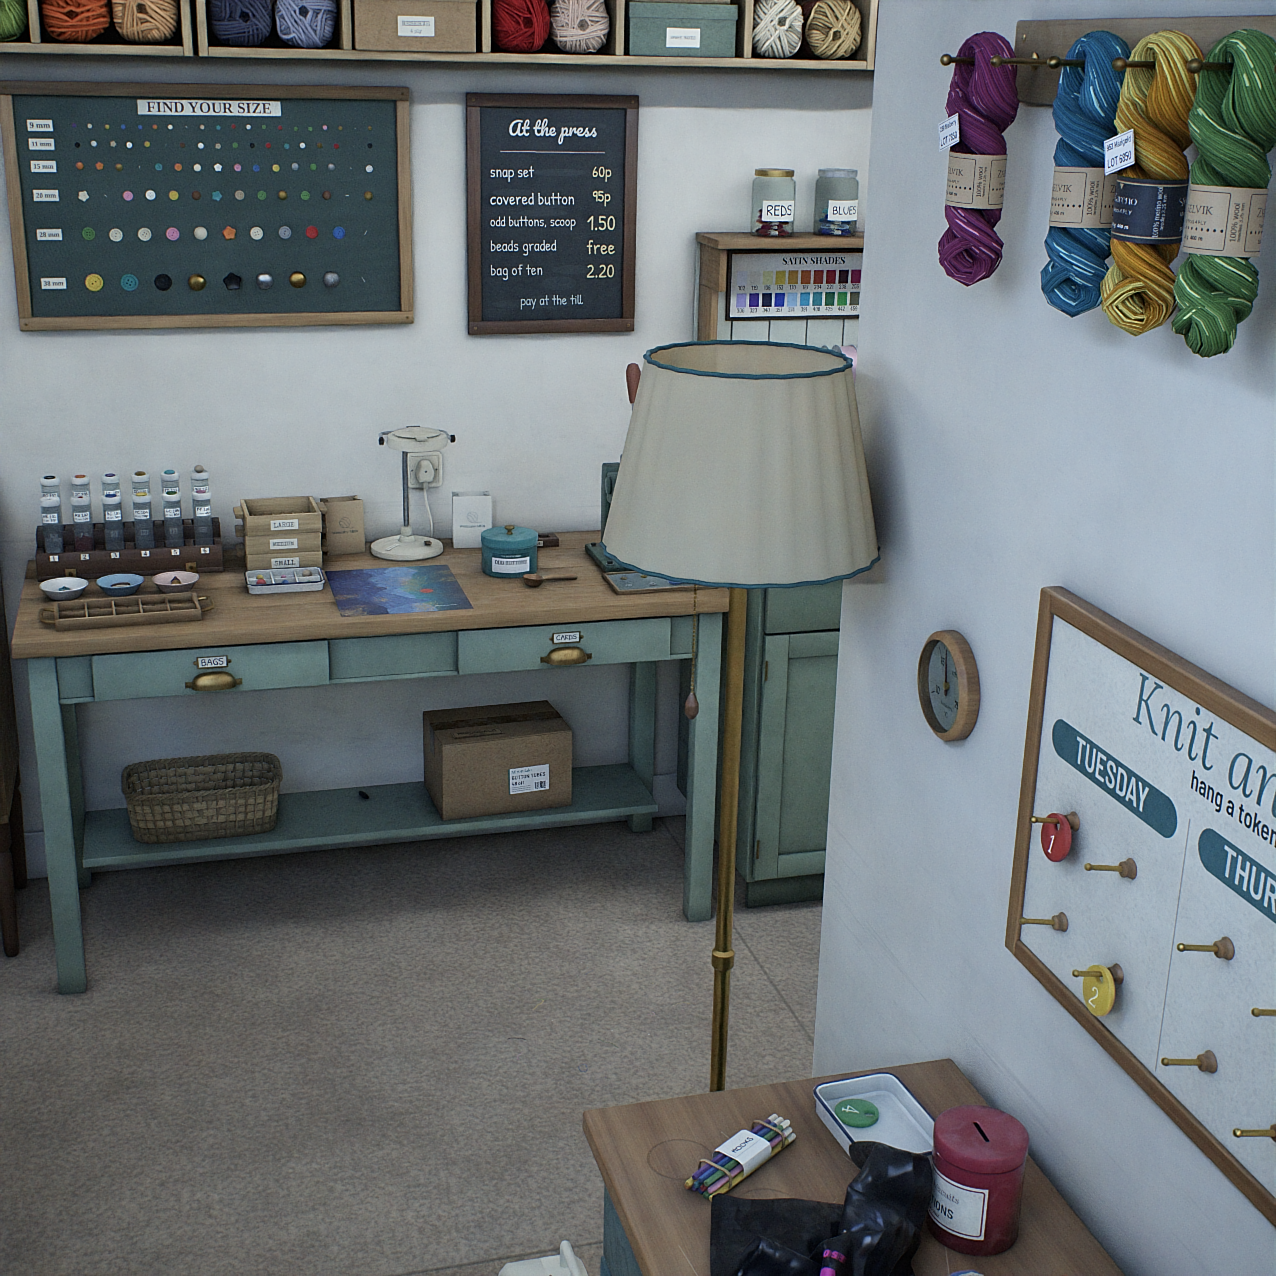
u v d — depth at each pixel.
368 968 3.797
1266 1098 1.475
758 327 4.214
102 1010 3.609
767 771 3.926
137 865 4.227
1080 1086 1.825
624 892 4.165
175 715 4.142
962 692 1.988
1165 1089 1.624
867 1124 1.941
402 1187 3.071
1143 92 1.435
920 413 2.095
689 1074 3.430
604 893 4.158
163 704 4.125
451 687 4.310
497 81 3.876
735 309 4.177
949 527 2.039
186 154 3.740
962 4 1.918
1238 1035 1.508
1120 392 1.658
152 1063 3.427
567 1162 3.151
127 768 4.045
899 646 2.203
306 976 3.758
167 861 4.245
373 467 4.080
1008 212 1.848
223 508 4.015
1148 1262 1.716
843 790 2.423
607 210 4.026
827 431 2.051
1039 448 1.818
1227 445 1.497
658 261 4.107
